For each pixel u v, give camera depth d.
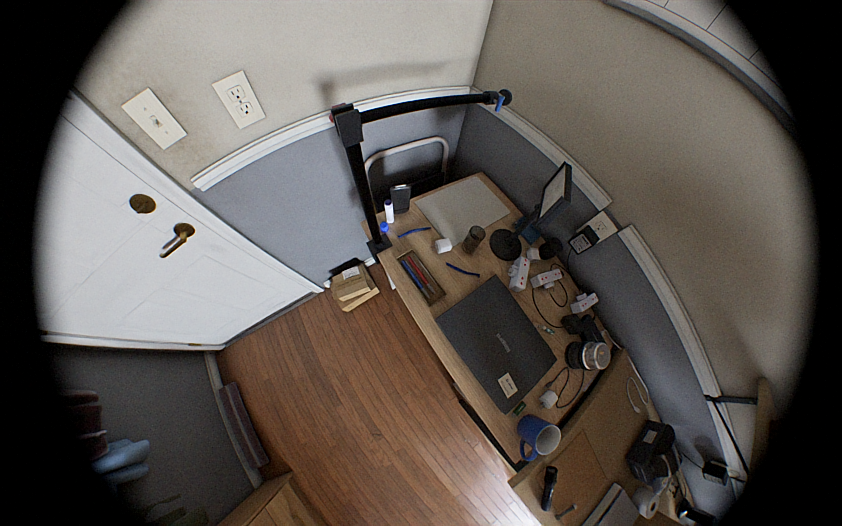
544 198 0.404
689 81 0.110
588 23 0.179
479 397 0.414
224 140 0.276
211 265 0.492
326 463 0.756
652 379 0.362
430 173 0.871
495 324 0.469
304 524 0.439
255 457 0.634
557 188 0.343
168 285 0.392
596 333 0.473
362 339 1.120
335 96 0.366
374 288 1.135
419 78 0.433
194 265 0.438
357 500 0.669
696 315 0.228
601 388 0.393
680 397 0.269
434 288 0.522
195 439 0.446
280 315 1.105
